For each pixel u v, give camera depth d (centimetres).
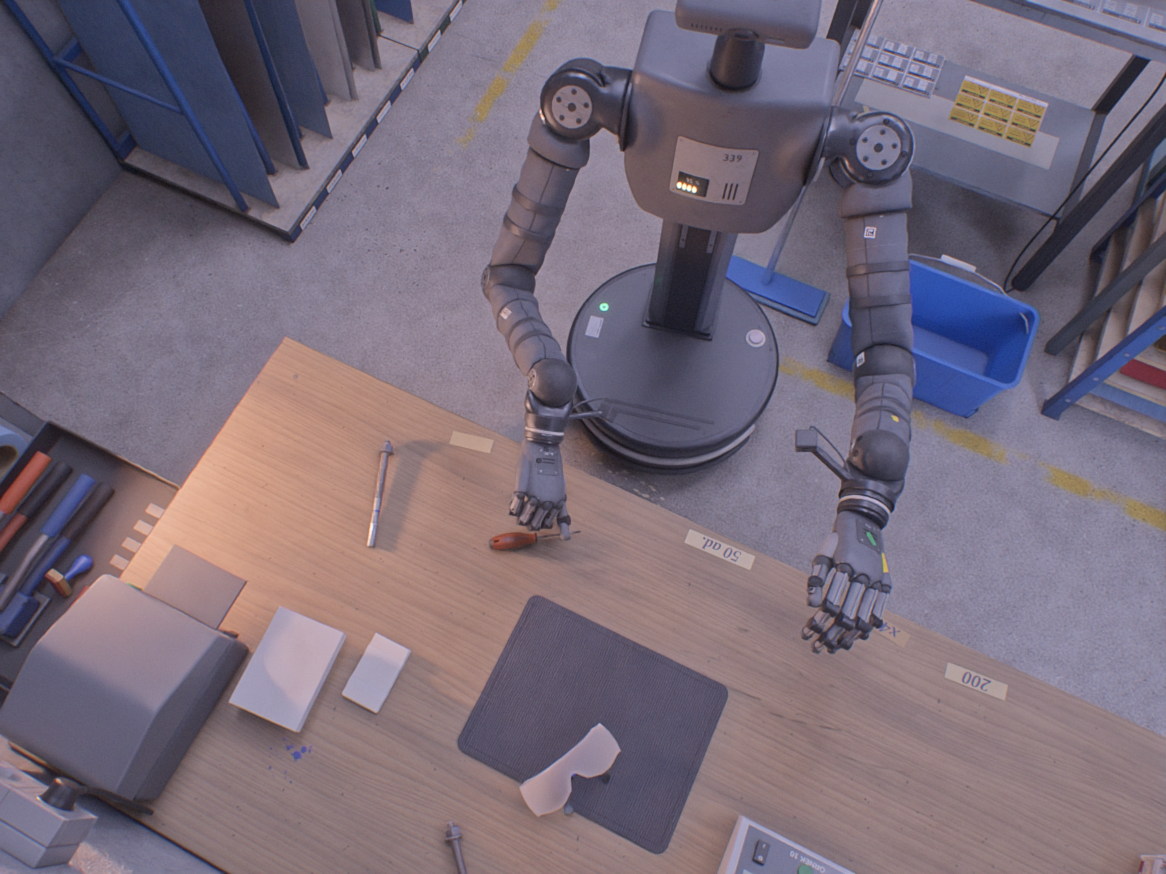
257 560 136.1
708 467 220.8
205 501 139.7
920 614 216.5
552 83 128.1
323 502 139.5
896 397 118.0
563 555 136.0
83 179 256.3
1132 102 275.8
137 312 250.2
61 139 243.6
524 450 126.3
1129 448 232.5
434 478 140.9
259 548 136.8
